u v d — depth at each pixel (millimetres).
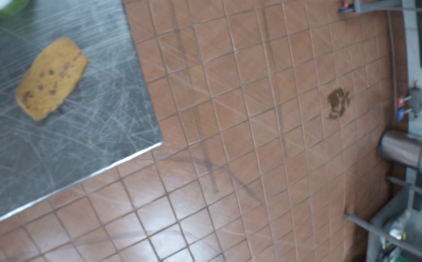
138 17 1127
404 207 2235
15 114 246
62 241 1165
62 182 286
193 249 1539
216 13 1292
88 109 285
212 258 1622
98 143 299
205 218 1527
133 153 321
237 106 1465
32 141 261
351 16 1738
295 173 1783
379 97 2081
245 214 1661
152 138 329
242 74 1438
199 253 1565
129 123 311
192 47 1278
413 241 2501
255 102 1514
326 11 1621
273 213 1772
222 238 1619
